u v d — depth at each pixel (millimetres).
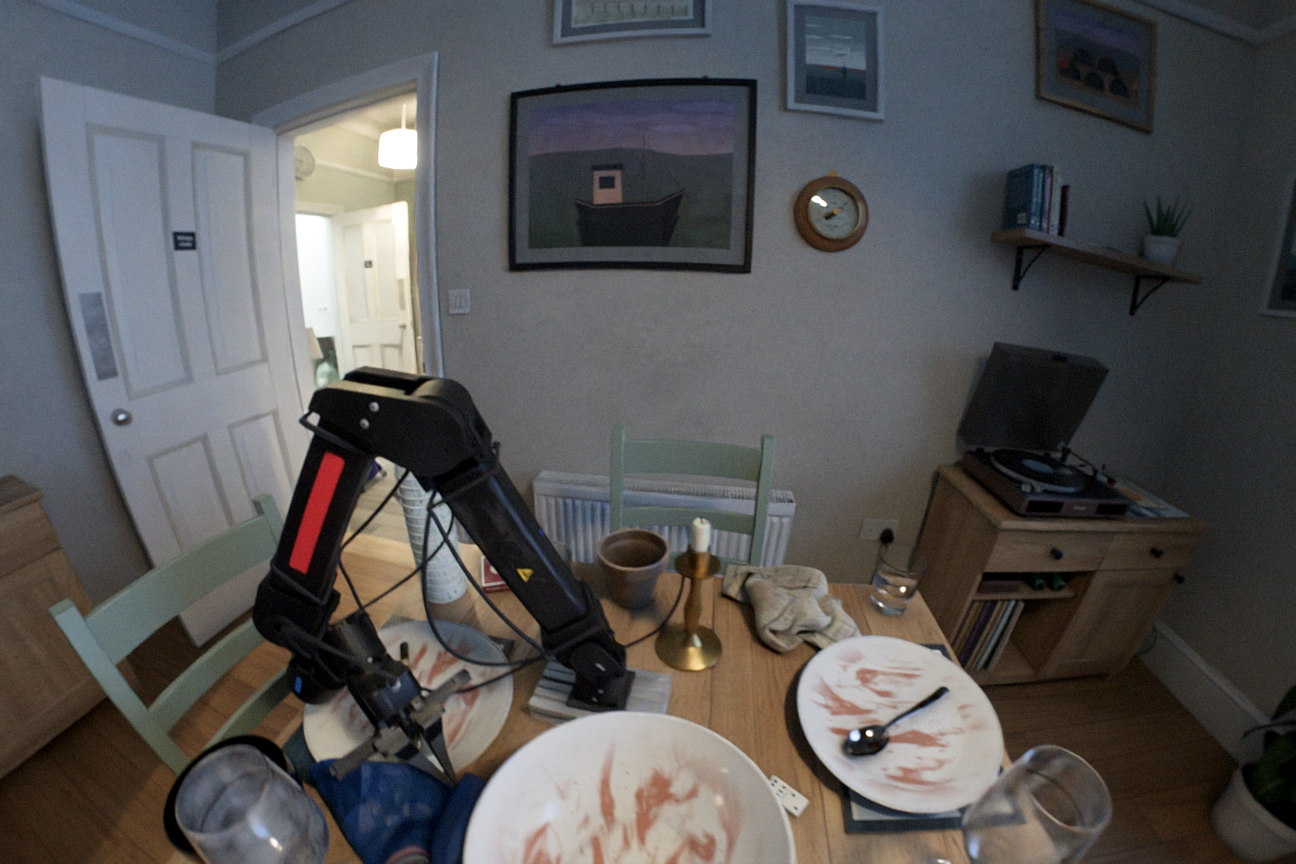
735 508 1380
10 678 563
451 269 1395
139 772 706
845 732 431
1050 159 956
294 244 1588
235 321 1332
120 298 882
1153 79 751
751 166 1136
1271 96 608
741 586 698
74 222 696
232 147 1138
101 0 699
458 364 1510
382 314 3483
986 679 1152
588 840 323
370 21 1106
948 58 923
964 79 936
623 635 613
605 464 1549
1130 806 682
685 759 364
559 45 1088
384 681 302
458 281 1406
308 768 346
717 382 1392
